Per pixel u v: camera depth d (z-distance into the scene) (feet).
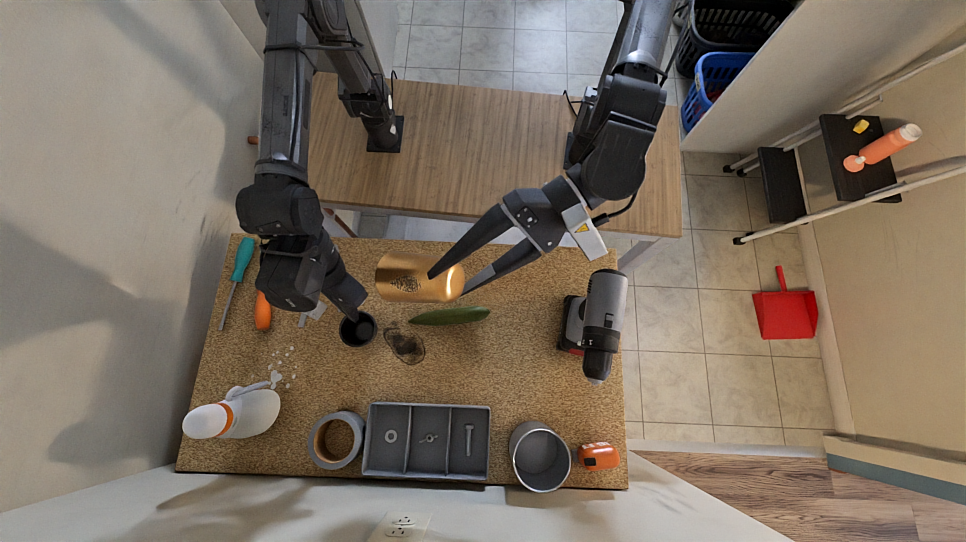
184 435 2.425
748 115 5.481
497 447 2.427
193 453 2.397
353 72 2.092
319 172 2.798
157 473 2.349
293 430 2.440
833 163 4.664
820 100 5.136
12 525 1.561
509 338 2.613
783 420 5.273
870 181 4.593
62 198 1.865
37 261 1.773
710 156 6.385
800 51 4.395
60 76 1.835
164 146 2.427
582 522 1.844
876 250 4.816
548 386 2.530
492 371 2.552
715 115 5.509
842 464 4.918
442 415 2.462
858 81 4.791
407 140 2.879
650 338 5.556
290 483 2.260
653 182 2.807
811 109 5.311
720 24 6.624
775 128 5.736
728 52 5.872
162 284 2.454
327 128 2.899
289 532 1.602
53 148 1.818
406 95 2.988
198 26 2.660
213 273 2.902
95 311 2.043
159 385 2.463
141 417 2.343
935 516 4.975
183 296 2.627
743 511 4.965
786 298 5.727
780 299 5.722
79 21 1.908
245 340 2.589
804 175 5.983
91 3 1.960
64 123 1.860
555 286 2.715
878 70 4.613
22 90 1.691
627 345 5.525
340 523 1.715
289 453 2.404
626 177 1.200
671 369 5.441
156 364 2.434
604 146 1.191
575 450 2.391
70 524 1.592
